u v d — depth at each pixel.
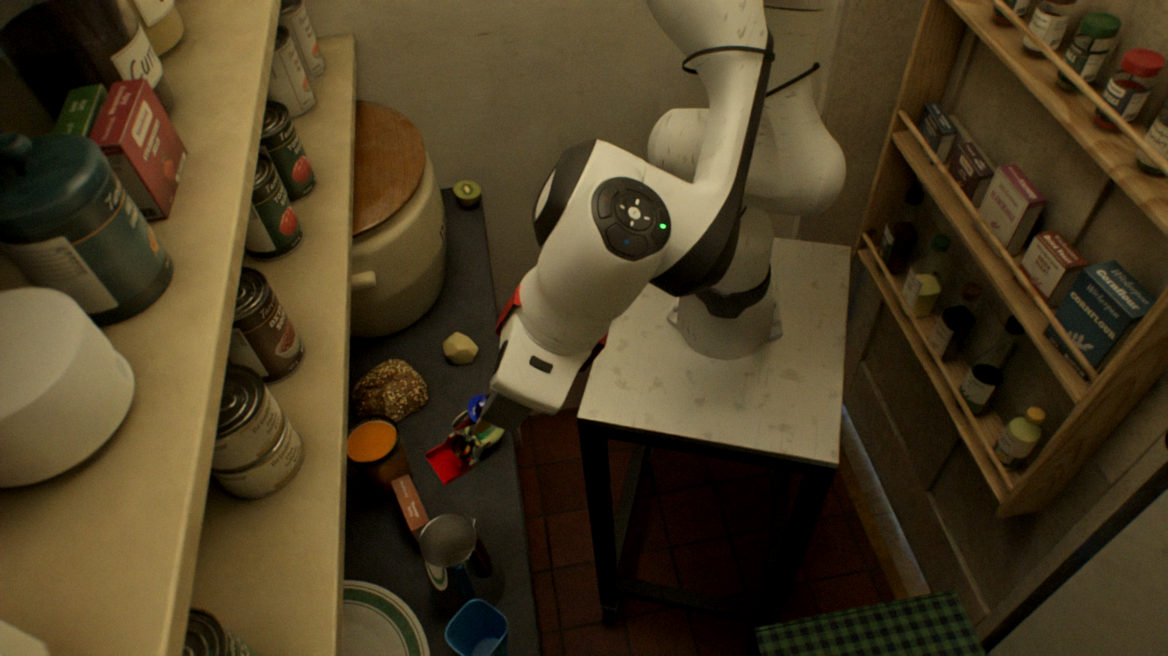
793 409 1.165
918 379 1.747
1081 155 1.117
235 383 0.720
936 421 1.673
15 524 0.449
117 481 0.463
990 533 1.556
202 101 0.711
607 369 1.235
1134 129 0.995
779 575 1.436
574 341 0.664
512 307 0.687
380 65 1.357
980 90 1.344
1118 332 1.023
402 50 1.342
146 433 0.483
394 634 1.003
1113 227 1.096
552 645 1.837
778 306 1.280
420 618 1.027
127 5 0.713
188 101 0.713
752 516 2.007
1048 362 1.137
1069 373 1.114
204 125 0.687
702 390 1.197
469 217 1.516
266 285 0.784
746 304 1.149
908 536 1.910
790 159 0.939
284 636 0.671
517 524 1.102
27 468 0.444
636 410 1.183
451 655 0.994
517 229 1.698
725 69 0.698
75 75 0.618
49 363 0.435
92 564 0.430
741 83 0.696
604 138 1.552
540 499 2.079
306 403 0.825
